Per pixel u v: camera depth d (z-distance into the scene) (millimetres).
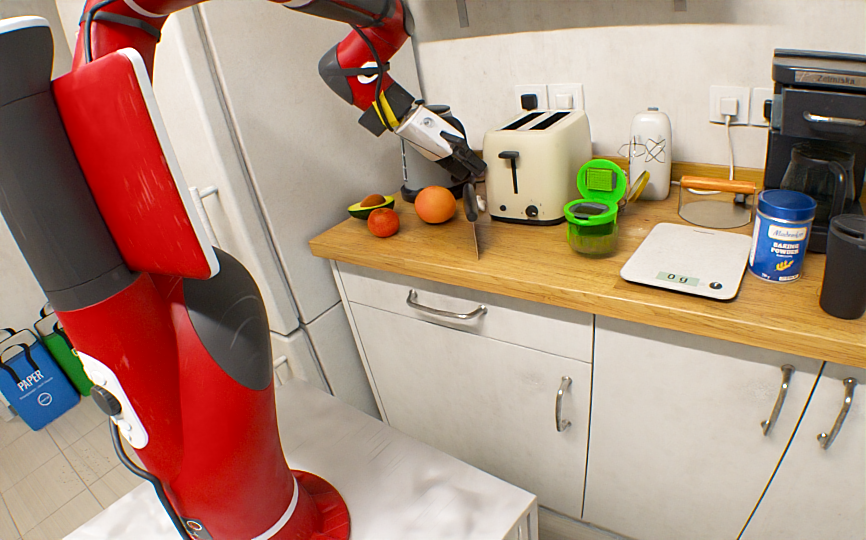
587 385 863
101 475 1623
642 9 912
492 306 896
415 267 898
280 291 1070
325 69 810
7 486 1580
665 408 785
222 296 406
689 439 788
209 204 990
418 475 604
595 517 1070
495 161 909
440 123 867
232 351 398
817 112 587
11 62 236
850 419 584
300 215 1074
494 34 1134
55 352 1935
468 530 521
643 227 869
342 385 1291
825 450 632
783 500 726
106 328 329
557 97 1103
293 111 998
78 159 294
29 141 260
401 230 1023
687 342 697
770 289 635
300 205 1068
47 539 1345
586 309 727
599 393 856
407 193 1187
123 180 282
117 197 296
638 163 938
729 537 850
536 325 858
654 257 734
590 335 800
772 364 627
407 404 1264
